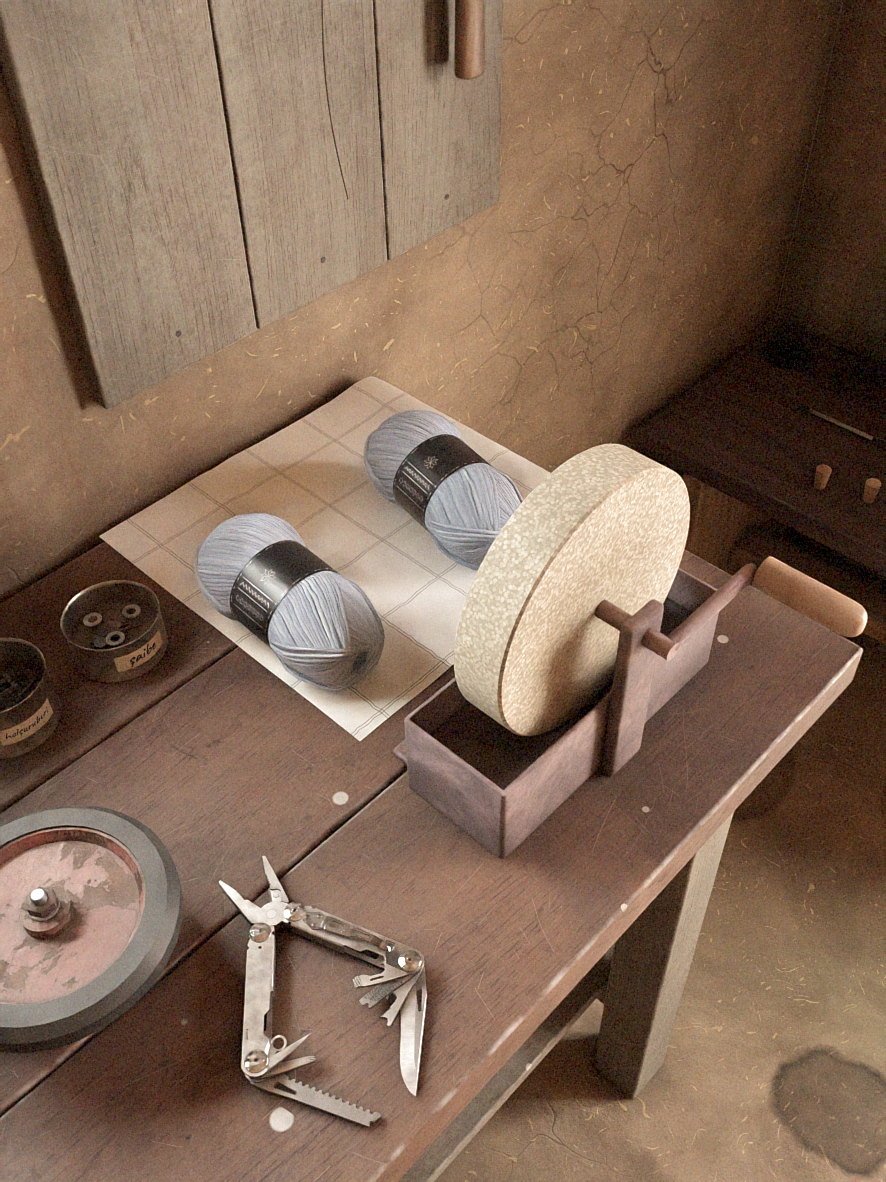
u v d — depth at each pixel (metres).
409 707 0.962
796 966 1.683
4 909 0.755
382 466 1.093
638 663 0.825
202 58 0.941
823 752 1.954
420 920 0.824
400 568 1.077
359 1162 0.709
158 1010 0.780
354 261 1.187
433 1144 1.305
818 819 1.860
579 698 0.886
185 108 0.952
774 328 2.047
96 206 0.936
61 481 1.073
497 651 0.759
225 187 1.021
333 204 1.127
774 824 1.855
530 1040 1.388
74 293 0.962
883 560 1.639
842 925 1.728
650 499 0.803
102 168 0.923
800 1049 1.597
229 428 1.203
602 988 1.441
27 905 0.731
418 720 0.854
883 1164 1.489
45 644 1.021
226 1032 0.768
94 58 0.873
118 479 1.124
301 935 0.814
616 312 1.672
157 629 0.989
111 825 0.787
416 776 0.880
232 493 1.158
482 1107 1.333
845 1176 1.480
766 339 2.022
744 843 1.831
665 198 1.619
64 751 0.936
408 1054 0.750
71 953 0.732
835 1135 1.515
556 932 0.815
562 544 0.738
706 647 0.964
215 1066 0.752
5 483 1.027
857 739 1.972
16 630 1.033
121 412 1.086
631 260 1.633
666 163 1.577
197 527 1.126
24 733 0.922
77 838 0.790
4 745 0.921
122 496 1.139
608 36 1.351
